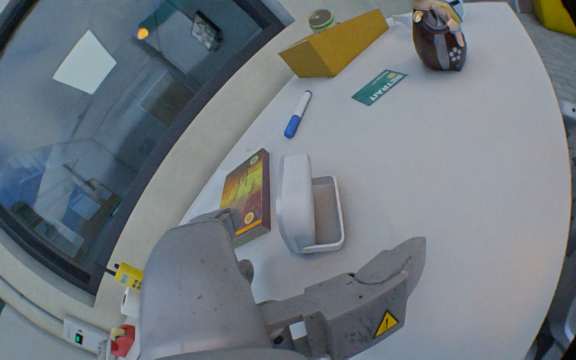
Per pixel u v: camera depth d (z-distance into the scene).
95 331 0.398
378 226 0.146
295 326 0.139
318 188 0.222
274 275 0.191
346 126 0.250
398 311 0.052
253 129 0.521
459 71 0.149
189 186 0.547
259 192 0.271
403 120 0.185
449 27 0.108
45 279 0.293
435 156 0.137
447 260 0.092
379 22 0.327
